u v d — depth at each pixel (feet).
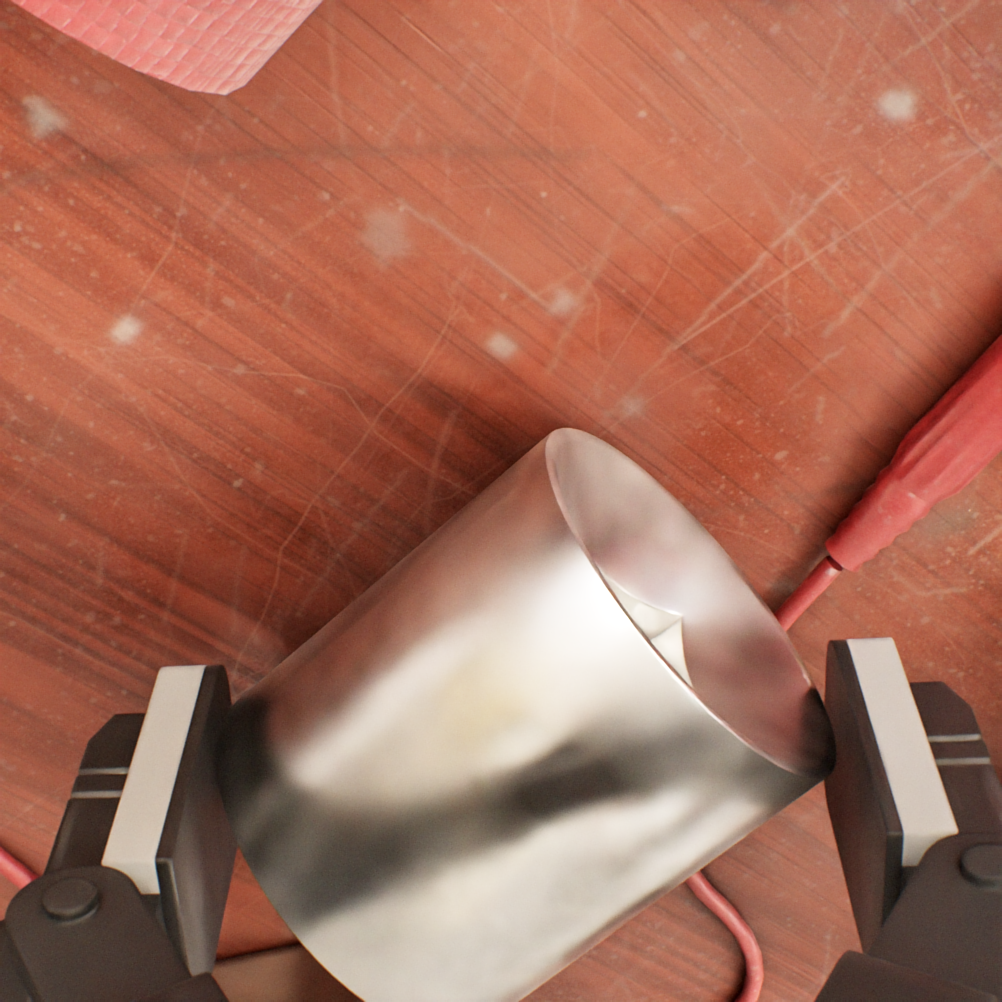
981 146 0.653
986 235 0.676
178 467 0.676
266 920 0.833
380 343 0.659
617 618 0.583
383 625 0.635
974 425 0.697
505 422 0.689
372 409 0.675
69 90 0.582
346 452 0.685
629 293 0.664
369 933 0.625
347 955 0.629
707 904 0.868
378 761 0.617
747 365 0.693
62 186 0.602
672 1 0.599
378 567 0.721
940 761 0.633
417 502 0.705
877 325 0.692
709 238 0.656
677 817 0.606
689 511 0.731
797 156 0.642
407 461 0.692
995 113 0.645
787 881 0.880
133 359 0.645
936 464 0.707
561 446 0.650
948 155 0.652
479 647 0.604
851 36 0.618
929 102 0.638
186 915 0.607
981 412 0.694
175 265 0.626
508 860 0.610
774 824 0.854
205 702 0.664
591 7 0.596
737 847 0.859
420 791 0.610
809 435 0.718
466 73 0.602
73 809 0.634
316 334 0.652
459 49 0.597
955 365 0.710
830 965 0.926
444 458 0.694
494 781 0.602
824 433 0.719
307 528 0.703
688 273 0.664
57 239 0.613
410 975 0.632
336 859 0.623
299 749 0.636
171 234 0.619
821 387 0.705
